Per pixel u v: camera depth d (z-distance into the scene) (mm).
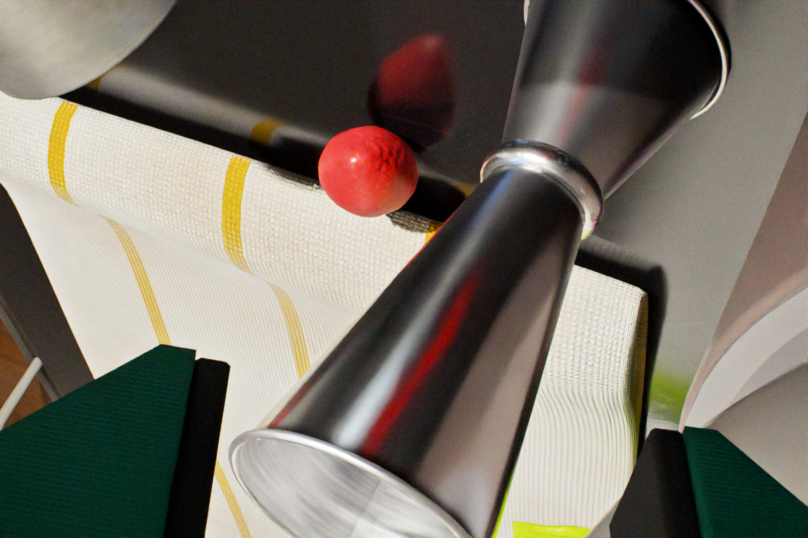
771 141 286
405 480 207
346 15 320
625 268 345
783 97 275
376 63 329
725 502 75
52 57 277
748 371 197
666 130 269
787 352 189
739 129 288
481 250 238
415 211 369
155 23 283
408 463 209
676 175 309
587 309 347
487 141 332
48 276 499
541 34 269
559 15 268
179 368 75
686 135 298
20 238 505
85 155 395
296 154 375
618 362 352
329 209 368
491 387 223
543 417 408
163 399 73
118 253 457
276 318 442
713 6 266
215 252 394
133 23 279
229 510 604
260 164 376
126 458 68
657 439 80
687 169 306
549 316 240
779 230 198
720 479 77
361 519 247
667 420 390
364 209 336
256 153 384
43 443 68
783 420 141
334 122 355
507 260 237
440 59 317
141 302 479
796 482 135
